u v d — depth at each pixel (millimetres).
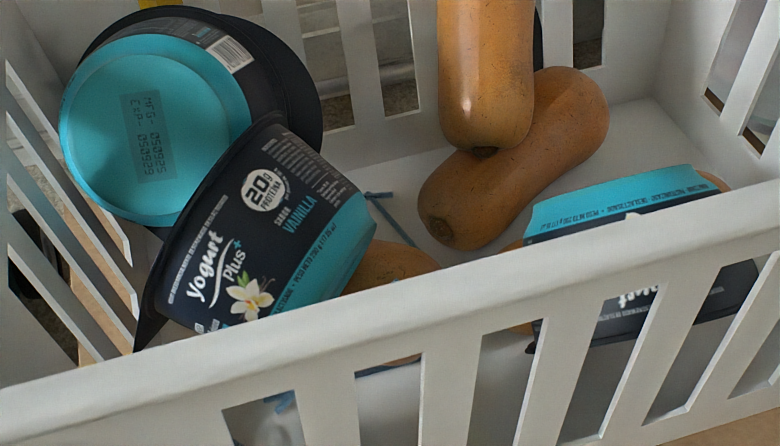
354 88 540
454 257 511
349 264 390
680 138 568
